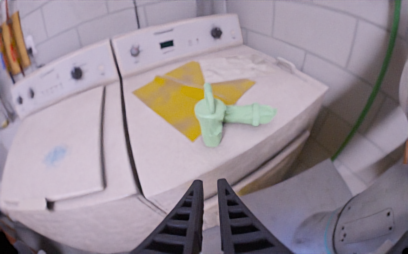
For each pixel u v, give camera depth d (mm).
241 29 931
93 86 583
